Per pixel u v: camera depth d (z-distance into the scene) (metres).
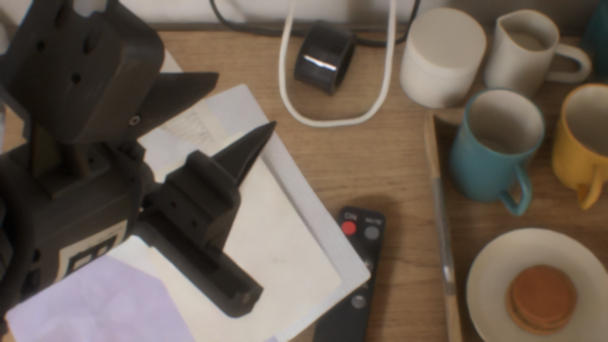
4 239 0.350
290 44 1.064
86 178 0.374
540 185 0.988
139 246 0.933
